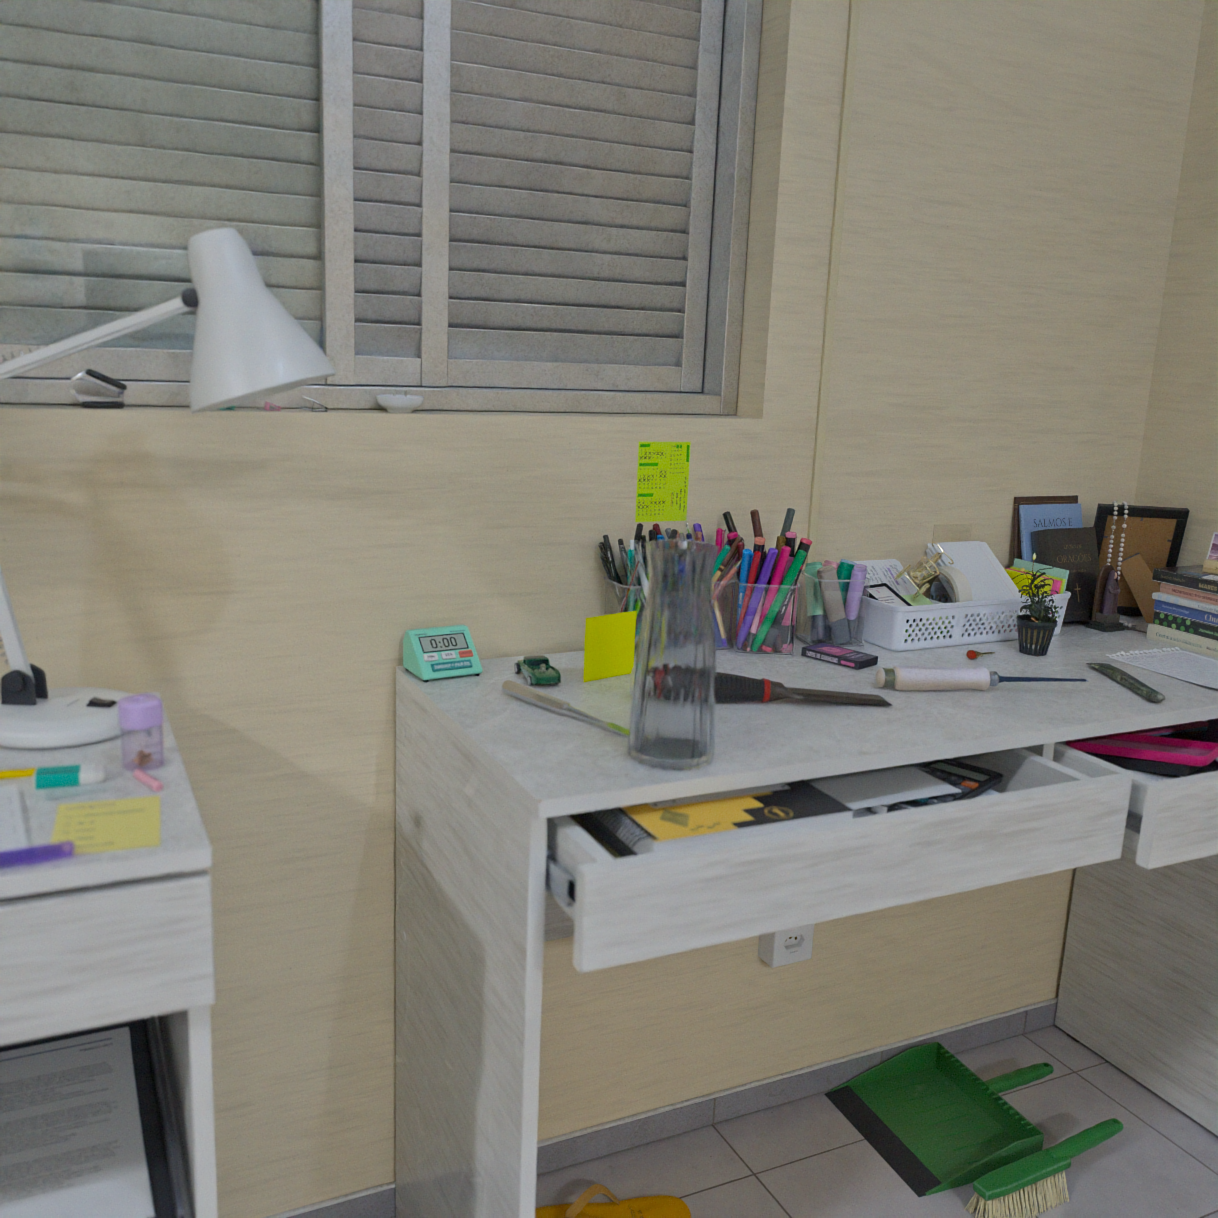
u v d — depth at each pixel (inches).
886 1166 65.69
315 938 55.27
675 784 40.62
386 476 51.94
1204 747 53.61
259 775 52.36
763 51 57.83
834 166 58.48
